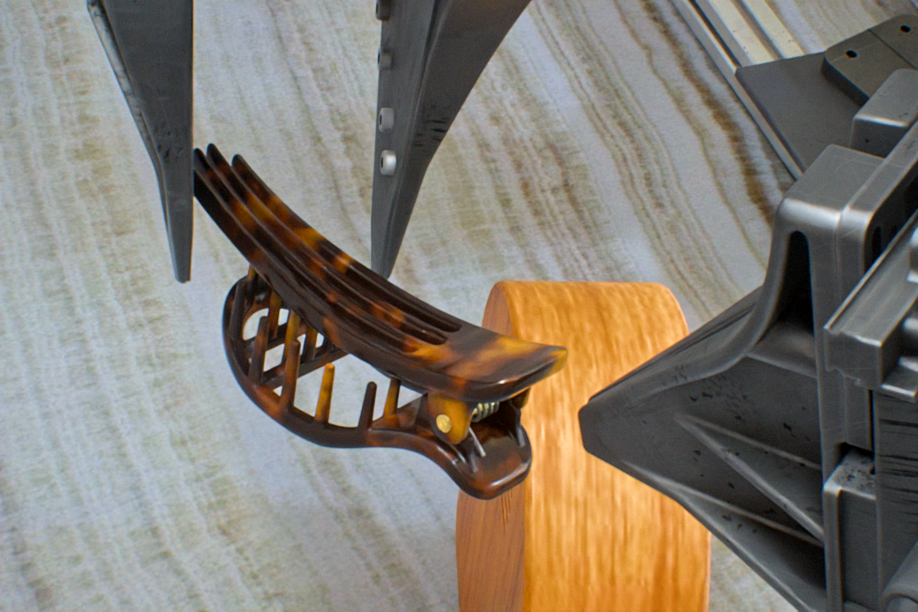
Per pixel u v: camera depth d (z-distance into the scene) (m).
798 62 0.904
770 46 0.928
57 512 0.738
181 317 0.812
